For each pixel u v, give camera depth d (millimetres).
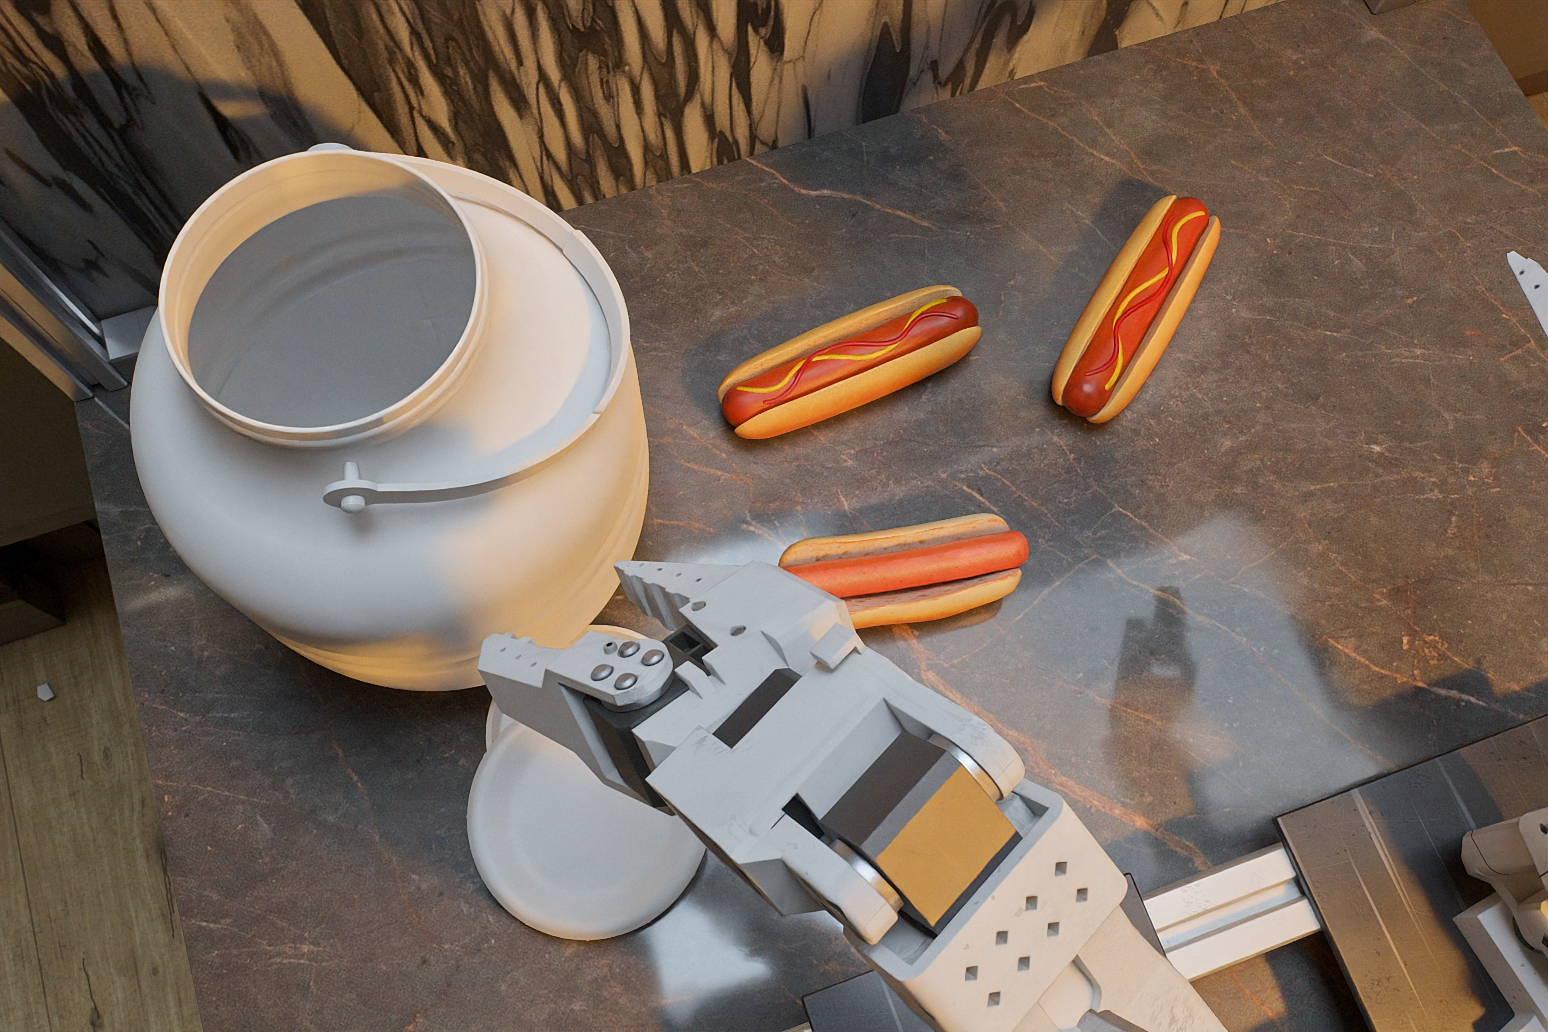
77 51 543
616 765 362
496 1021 622
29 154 586
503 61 635
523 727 629
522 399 487
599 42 646
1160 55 809
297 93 607
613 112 698
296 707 669
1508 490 720
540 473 492
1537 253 768
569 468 500
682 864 621
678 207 767
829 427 724
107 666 1381
